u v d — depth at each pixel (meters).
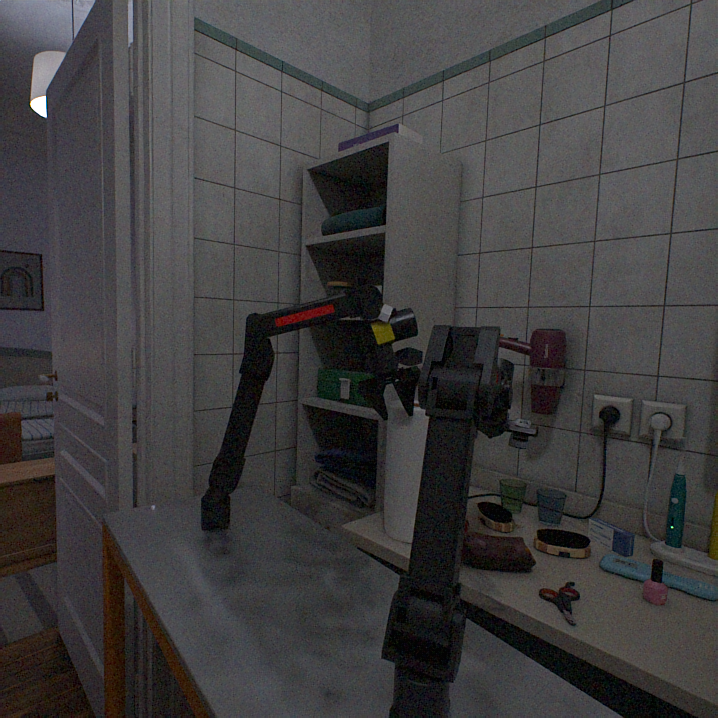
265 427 1.452
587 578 0.867
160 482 1.235
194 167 1.232
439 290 1.349
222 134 1.277
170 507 1.103
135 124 1.179
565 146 1.163
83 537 1.614
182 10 1.162
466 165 1.364
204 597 0.746
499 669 0.605
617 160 1.081
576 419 1.167
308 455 1.518
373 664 0.608
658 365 1.037
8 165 4.370
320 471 1.493
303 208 1.436
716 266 0.957
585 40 1.120
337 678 0.582
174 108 1.171
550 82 1.183
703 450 0.983
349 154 1.285
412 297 1.269
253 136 1.342
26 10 2.632
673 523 0.948
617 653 0.665
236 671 0.589
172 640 0.645
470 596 0.828
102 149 1.280
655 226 1.031
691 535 0.990
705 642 0.694
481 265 1.341
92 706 1.587
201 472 1.318
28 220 4.508
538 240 1.220
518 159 1.250
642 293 1.054
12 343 4.503
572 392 1.172
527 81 1.225
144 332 1.215
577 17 1.129
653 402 1.035
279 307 1.450
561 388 1.187
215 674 0.583
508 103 1.265
